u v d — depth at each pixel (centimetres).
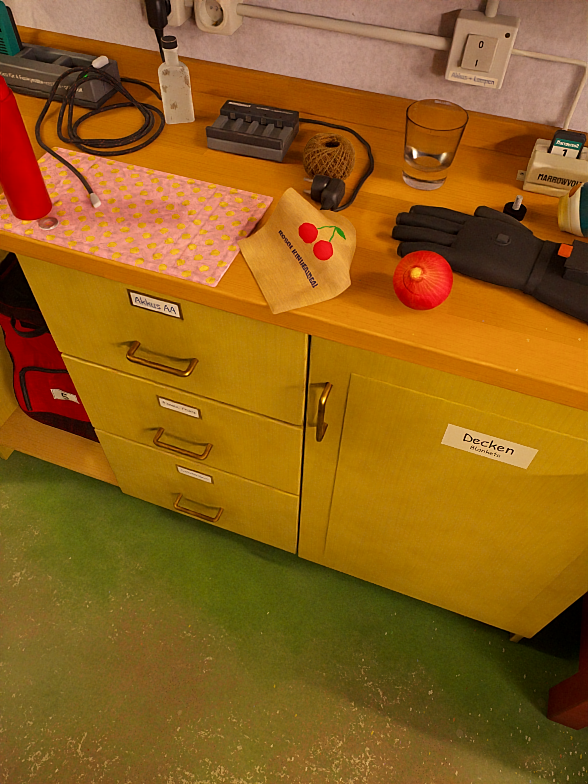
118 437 121.7
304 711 126.4
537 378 67.2
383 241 81.2
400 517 105.2
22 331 133.0
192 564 145.5
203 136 96.8
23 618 137.1
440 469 89.6
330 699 127.9
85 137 96.0
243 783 118.4
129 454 125.9
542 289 71.9
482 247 74.6
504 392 72.8
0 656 132.0
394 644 135.0
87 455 151.3
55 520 151.9
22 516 152.5
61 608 138.6
